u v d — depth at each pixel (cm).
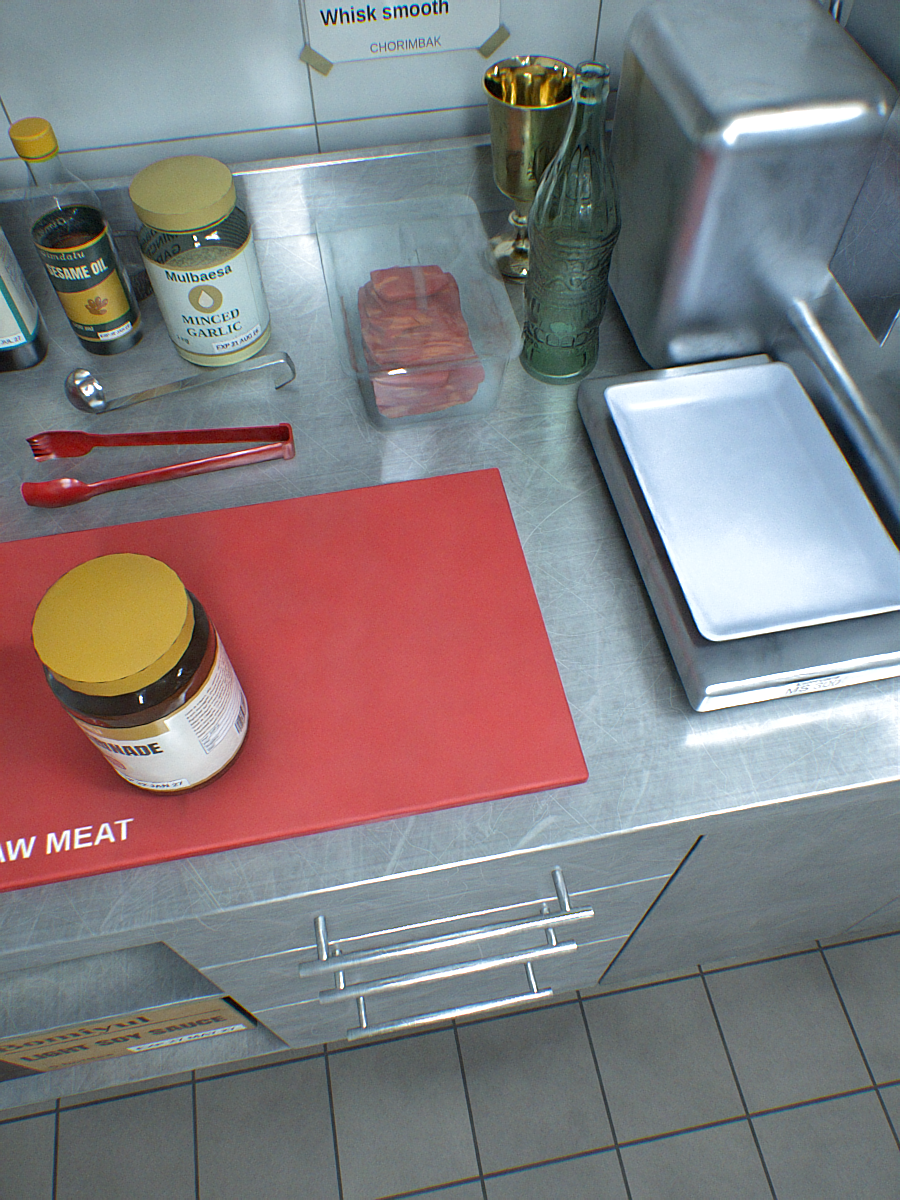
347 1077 134.6
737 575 68.0
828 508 71.4
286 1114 132.0
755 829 76.1
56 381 88.1
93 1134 130.9
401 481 80.6
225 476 81.1
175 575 53.5
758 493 72.4
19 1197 126.7
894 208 66.2
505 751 64.8
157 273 80.5
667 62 69.8
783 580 67.7
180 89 89.2
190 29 85.0
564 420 84.5
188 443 82.6
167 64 87.1
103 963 96.7
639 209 78.3
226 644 69.9
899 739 66.5
